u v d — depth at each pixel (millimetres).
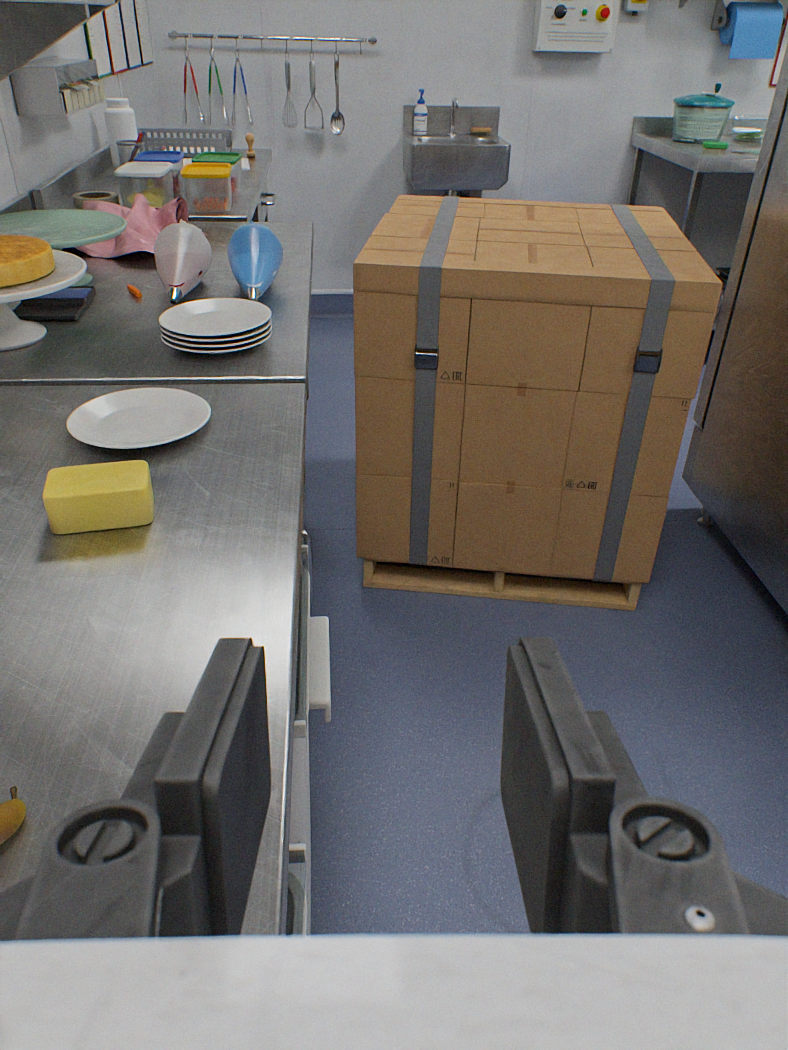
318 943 54
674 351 1698
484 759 1672
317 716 1763
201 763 94
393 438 1893
